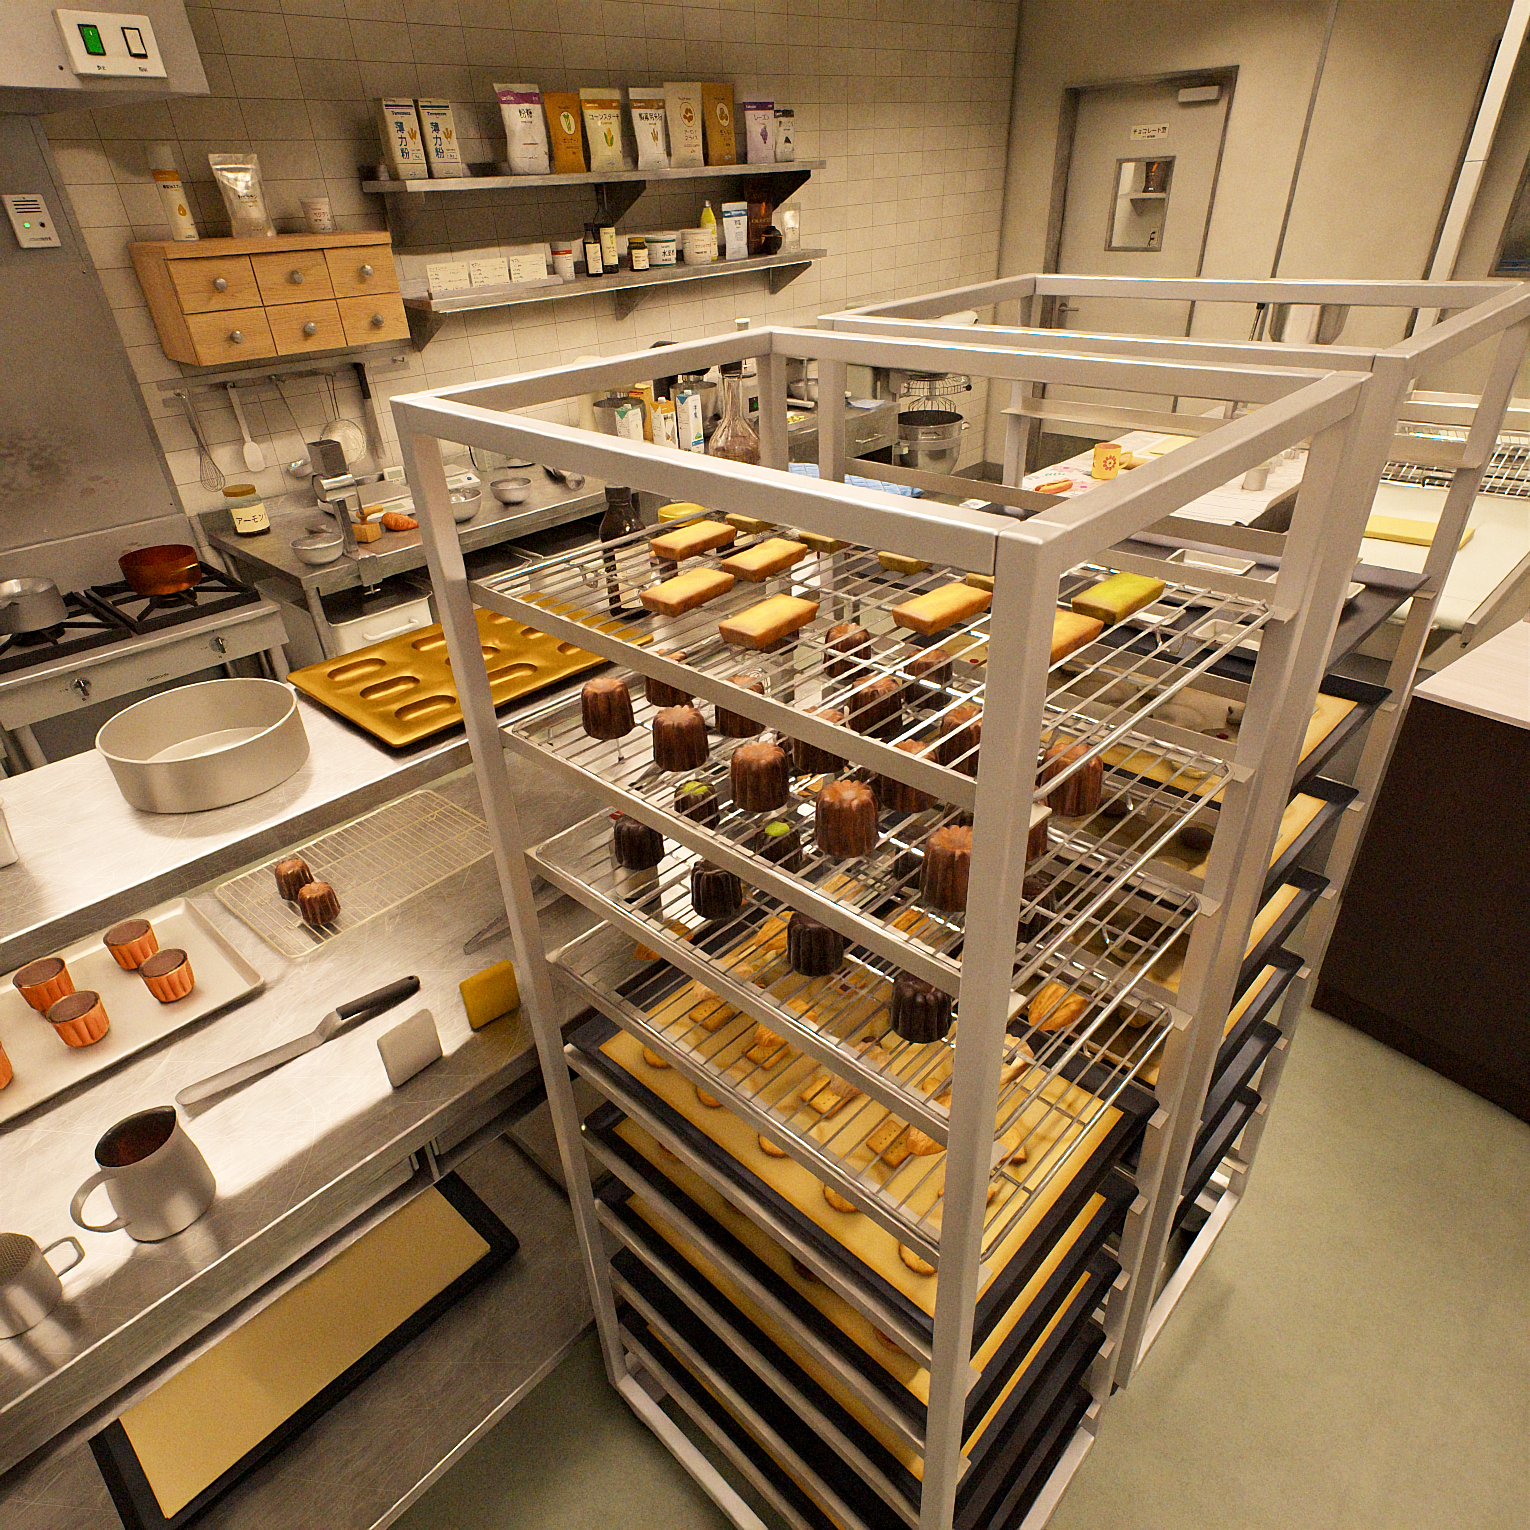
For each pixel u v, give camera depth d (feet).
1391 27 14.393
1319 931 5.056
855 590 4.402
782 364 3.712
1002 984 2.084
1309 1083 7.443
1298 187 15.794
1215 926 3.341
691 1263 4.455
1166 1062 3.727
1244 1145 5.941
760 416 3.813
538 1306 5.536
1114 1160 3.603
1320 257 15.949
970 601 2.695
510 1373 5.244
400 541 10.319
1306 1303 6.071
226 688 3.604
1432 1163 6.852
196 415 10.469
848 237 16.344
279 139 10.217
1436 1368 5.752
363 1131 3.945
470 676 3.181
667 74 13.058
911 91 16.288
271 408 10.951
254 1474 4.919
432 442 2.833
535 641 4.129
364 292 10.397
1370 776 4.577
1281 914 4.763
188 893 9.992
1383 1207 6.586
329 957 4.832
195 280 9.325
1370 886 7.282
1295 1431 5.495
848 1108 3.874
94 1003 4.375
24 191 9.001
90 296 9.542
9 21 5.960
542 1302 5.554
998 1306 3.205
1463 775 6.531
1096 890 4.156
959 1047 2.207
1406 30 14.302
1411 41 14.310
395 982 4.573
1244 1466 5.361
